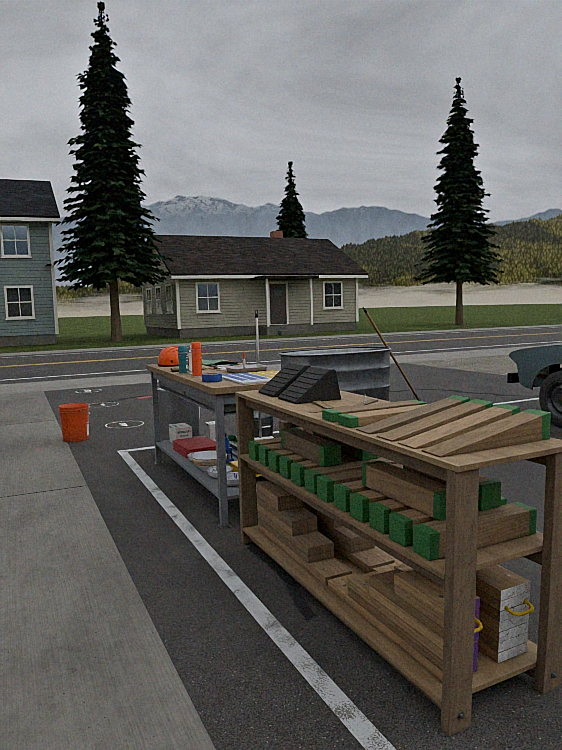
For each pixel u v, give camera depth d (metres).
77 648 2.261
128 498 4.121
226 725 1.815
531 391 8.489
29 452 5.569
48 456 5.395
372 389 5.902
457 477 1.631
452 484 1.640
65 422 5.951
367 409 2.340
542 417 1.871
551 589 1.857
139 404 8.316
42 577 2.892
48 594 2.712
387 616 2.109
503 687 1.951
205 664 2.146
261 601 2.613
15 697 1.959
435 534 1.787
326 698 1.934
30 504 4.028
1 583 2.828
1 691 1.991
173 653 2.221
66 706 1.914
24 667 2.135
